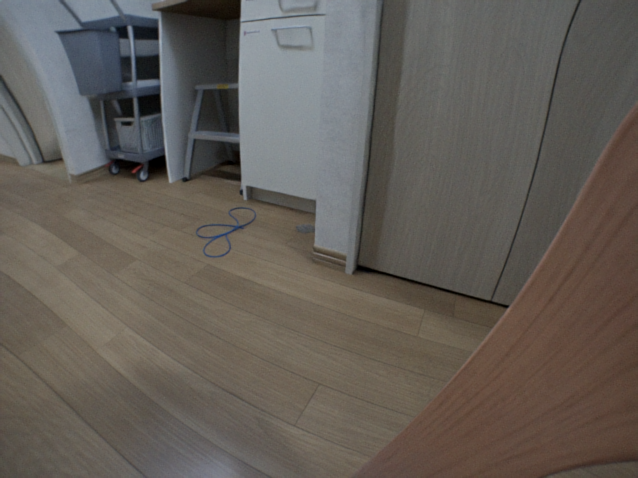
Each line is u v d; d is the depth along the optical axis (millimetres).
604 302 65
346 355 614
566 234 73
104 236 950
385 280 849
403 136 685
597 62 452
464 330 685
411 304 764
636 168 55
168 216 1113
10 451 373
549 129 541
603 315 65
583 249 69
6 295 641
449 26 537
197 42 1293
